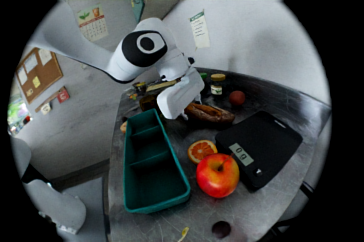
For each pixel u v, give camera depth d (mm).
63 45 120
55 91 709
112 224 131
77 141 1039
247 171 154
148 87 856
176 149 274
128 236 112
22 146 125
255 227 79
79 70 752
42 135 778
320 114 106
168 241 102
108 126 1130
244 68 364
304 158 115
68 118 888
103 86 925
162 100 277
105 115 1062
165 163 229
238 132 239
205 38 478
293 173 111
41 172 908
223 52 427
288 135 168
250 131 227
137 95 783
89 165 1252
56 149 939
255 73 324
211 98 457
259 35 224
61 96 738
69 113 873
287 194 91
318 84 104
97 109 997
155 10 534
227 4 244
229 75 424
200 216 130
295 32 105
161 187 192
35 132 710
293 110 197
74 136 998
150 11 531
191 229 114
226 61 440
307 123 154
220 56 459
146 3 406
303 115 164
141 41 169
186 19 514
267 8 134
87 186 359
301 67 142
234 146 210
